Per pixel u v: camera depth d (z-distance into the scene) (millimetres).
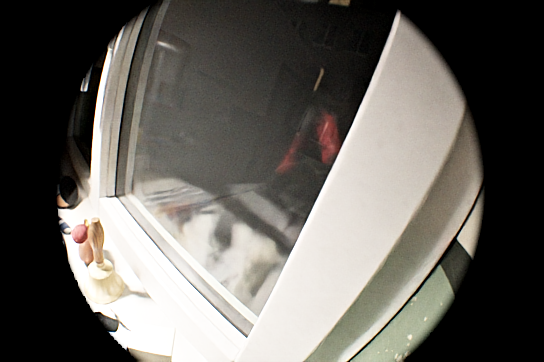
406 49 97
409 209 108
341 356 163
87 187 484
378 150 113
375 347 138
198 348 247
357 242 126
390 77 104
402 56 99
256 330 183
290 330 162
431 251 121
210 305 271
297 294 154
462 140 104
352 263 129
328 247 136
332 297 139
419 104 99
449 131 92
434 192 117
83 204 457
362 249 125
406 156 106
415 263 127
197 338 243
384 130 110
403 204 110
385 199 114
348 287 132
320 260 141
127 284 334
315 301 147
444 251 117
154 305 322
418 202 105
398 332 121
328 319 143
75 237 266
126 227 338
